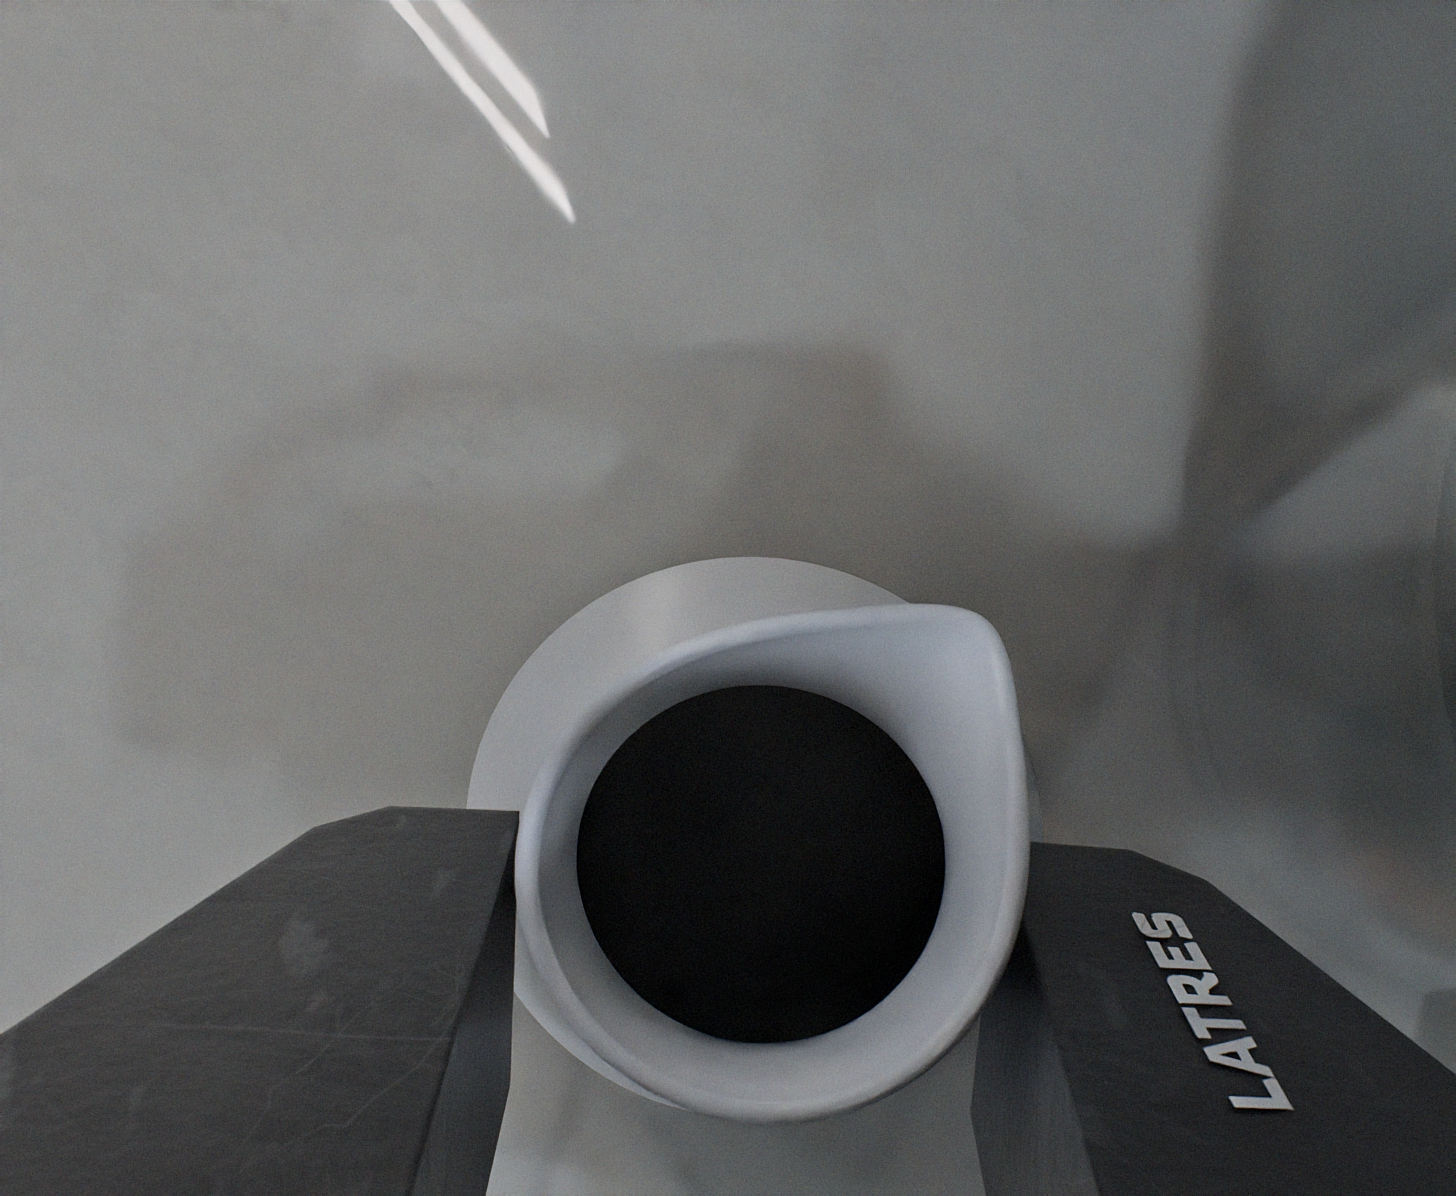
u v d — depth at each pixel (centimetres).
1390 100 28.7
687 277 28.5
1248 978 14.0
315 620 28.1
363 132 28.7
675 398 28.4
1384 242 28.5
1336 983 14.0
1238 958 14.3
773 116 28.7
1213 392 28.4
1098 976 13.9
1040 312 28.5
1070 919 14.7
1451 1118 12.4
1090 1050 12.9
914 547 28.2
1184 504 28.2
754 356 28.4
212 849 27.9
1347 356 28.4
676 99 28.7
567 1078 27.6
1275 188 28.6
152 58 28.7
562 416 28.3
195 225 28.6
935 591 28.1
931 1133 27.6
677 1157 27.5
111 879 27.8
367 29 28.8
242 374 28.4
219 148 28.6
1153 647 28.1
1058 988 13.7
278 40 28.8
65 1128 11.4
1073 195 28.6
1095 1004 13.5
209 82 28.7
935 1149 27.6
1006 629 28.1
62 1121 11.5
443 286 28.5
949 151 28.6
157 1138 11.4
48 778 27.9
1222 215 28.6
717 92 28.7
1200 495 28.2
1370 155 28.6
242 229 28.5
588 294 28.5
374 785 27.9
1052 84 28.7
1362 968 27.7
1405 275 28.5
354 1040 12.5
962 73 28.7
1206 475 28.3
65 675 28.1
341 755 28.0
